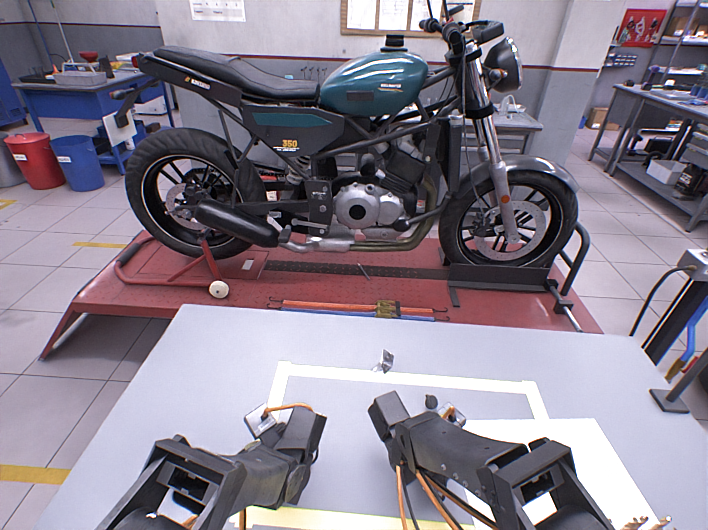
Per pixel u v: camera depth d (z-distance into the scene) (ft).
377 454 2.610
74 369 6.270
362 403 2.941
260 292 5.511
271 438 2.092
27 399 5.783
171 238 5.673
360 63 4.056
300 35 9.594
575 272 5.378
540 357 3.380
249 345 3.405
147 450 2.590
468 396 3.020
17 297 7.720
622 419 2.886
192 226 5.446
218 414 2.830
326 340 3.481
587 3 8.683
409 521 2.275
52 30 19.442
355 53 9.754
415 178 4.750
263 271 5.943
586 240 5.133
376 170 5.239
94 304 5.233
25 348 6.614
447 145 4.633
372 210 4.825
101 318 7.280
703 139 10.429
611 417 2.898
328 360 3.287
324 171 5.584
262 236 4.857
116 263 5.830
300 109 4.266
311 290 5.582
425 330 3.623
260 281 5.728
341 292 5.562
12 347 6.624
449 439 1.568
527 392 3.066
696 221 10.586
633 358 3.400
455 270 5.657
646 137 19.004
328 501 2.356
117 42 19.586
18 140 11.157
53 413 5.601
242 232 4.802
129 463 2.515
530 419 2.865
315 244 5.379
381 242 5.603
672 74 18.960
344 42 9.627
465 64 4.244
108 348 6.664
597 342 3.553
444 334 3.586
